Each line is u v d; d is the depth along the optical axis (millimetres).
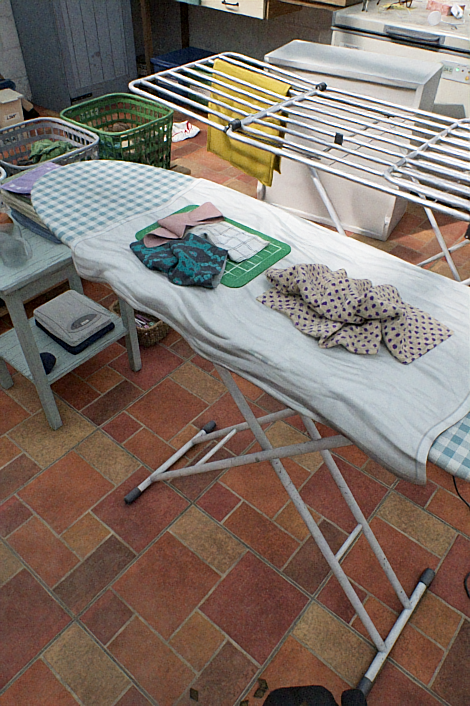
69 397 1953
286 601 1439
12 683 1288
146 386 1999
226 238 1029
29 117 3918
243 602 1435
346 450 1804
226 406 1935
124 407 1925
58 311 1887
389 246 2735
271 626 1392
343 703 891
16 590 1447
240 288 925
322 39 3629
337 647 1359
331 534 1582
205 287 924
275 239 1038
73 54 3684
